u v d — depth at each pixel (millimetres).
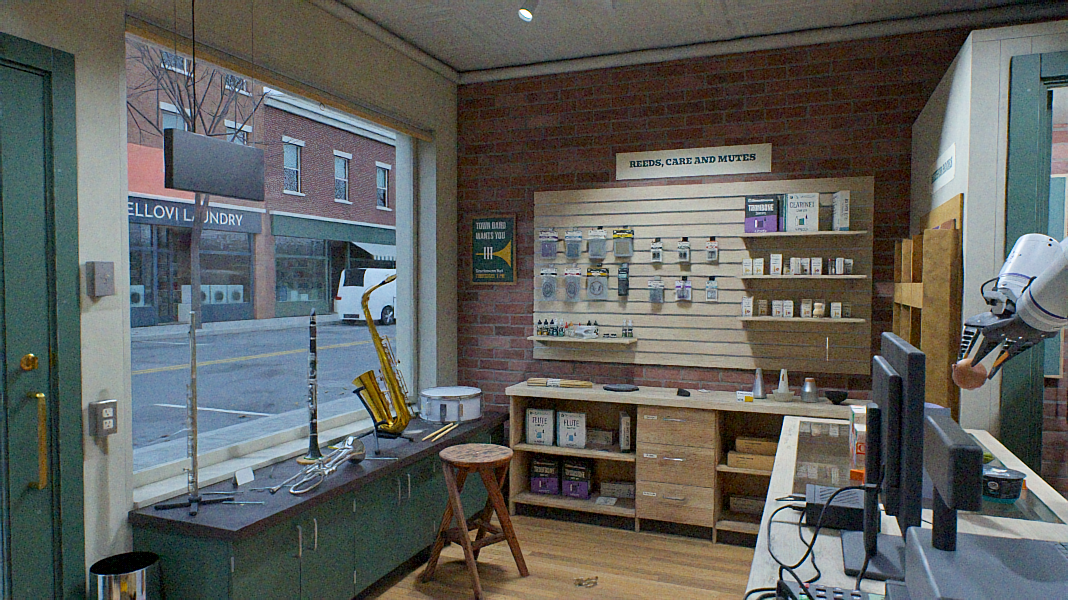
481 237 4608
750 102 3955
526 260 4504
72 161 2236
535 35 3912
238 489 2710
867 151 3741
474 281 4638
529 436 4248
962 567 711
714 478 3755
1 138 2056
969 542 780
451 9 3529
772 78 3907
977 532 1300
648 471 3869
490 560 3527
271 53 3063
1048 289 1342
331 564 2774
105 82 2352
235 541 2267
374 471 2983
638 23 3724
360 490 2944
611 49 4145
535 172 4457
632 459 3905
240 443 3132
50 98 2179
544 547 3702
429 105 4318
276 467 3031
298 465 3065
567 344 4393
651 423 3853
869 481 1150
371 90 3754
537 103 4440
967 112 2312
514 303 4545
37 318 2160
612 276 4285
